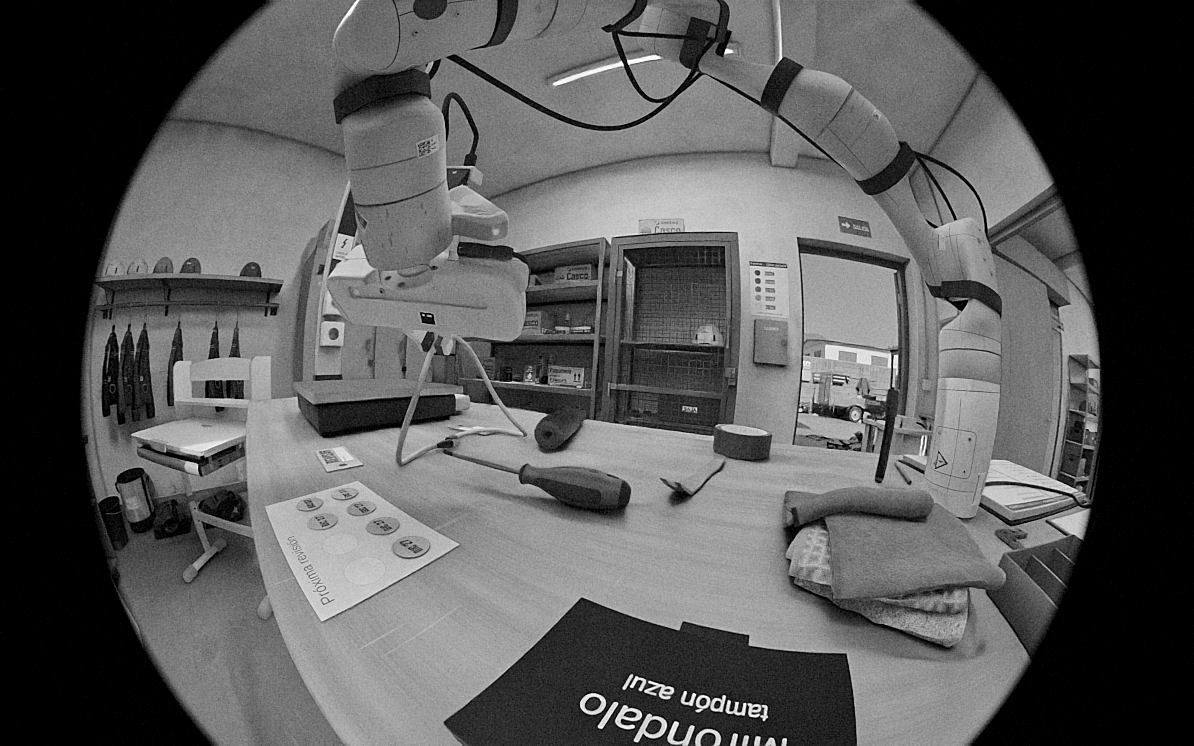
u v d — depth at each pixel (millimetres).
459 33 54
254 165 656
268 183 871
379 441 343
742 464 360
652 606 120
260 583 555
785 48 492
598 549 172
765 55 654
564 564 154
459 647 83
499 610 111
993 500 88
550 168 2279
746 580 133
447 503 211
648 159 2025
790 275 1685
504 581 133
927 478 170
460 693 61
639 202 2110
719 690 57
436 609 102
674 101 1292
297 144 927
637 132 1703
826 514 140
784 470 329
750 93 163
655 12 109
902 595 61
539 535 184
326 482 193
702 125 1486
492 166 2177
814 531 136
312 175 1224
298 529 117
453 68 910
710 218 1887
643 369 2224
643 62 929
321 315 644
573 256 2105
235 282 837
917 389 1269
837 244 1502
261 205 904
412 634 82
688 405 1706
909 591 55
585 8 72
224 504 738
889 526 104
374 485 214
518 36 85
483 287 205
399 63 54
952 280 127
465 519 191
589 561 159
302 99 542
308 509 142
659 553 168
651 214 2081
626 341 1743
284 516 122
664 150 1892
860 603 82
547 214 2490
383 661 63
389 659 65
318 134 987
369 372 1875
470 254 192
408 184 122
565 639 84
